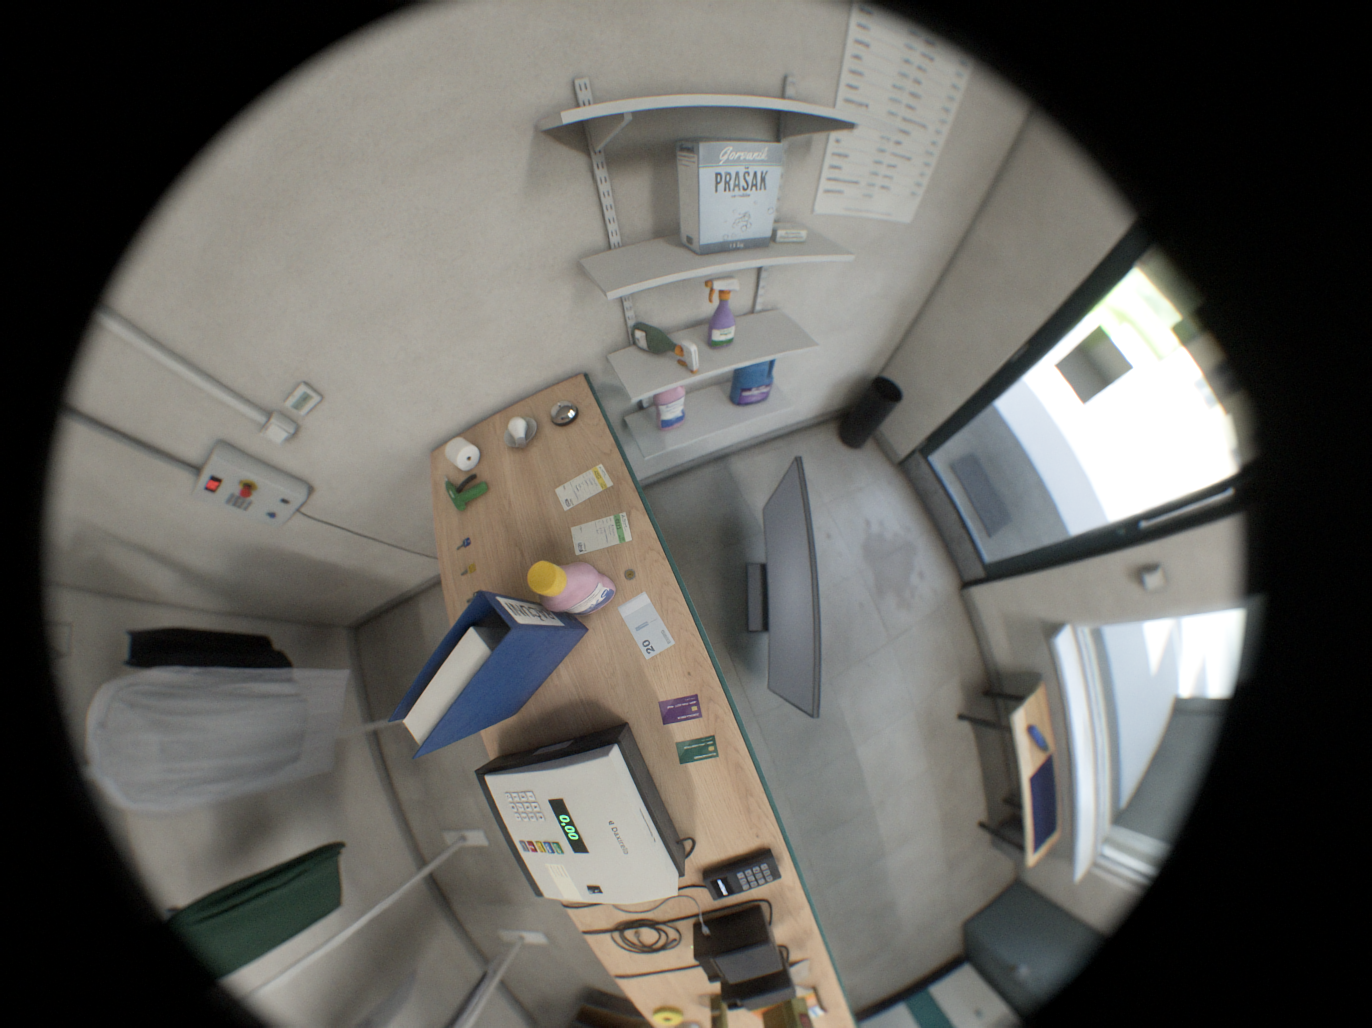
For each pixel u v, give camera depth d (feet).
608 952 1.377
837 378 4.278
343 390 1.682
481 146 0.698
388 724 4.260
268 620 3.563
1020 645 3.021
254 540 2.181
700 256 1.496
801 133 0.770
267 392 1.212
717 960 1.019
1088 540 1.674
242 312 0.661
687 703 1.929
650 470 5.280
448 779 4.696
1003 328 1.813
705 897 1.491
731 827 1.648
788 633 3.649
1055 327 1.187
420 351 1.816
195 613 2.041
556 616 1.780
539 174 0.989
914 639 4.313
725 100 0.471
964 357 2.615
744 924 1.259
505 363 2.338
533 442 2.623
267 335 0.909
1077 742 1.551
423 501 3.503
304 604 3.943
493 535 2.433
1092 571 1.621
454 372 2.166
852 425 4.904
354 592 4.556
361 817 3.584
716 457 5.627
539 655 1.600
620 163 1.047
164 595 1.430
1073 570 1.924
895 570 4.675
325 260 0.813
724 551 5.198
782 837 1.611
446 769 4.756
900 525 4.855
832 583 4.807
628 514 2.318
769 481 5.410
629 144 0.928
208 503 1.273
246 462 1.420
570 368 2.707
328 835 2.710
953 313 2.381
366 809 3.804
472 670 1.147
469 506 2.547
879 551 4.807
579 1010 2.397
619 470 2.425
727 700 1.926
